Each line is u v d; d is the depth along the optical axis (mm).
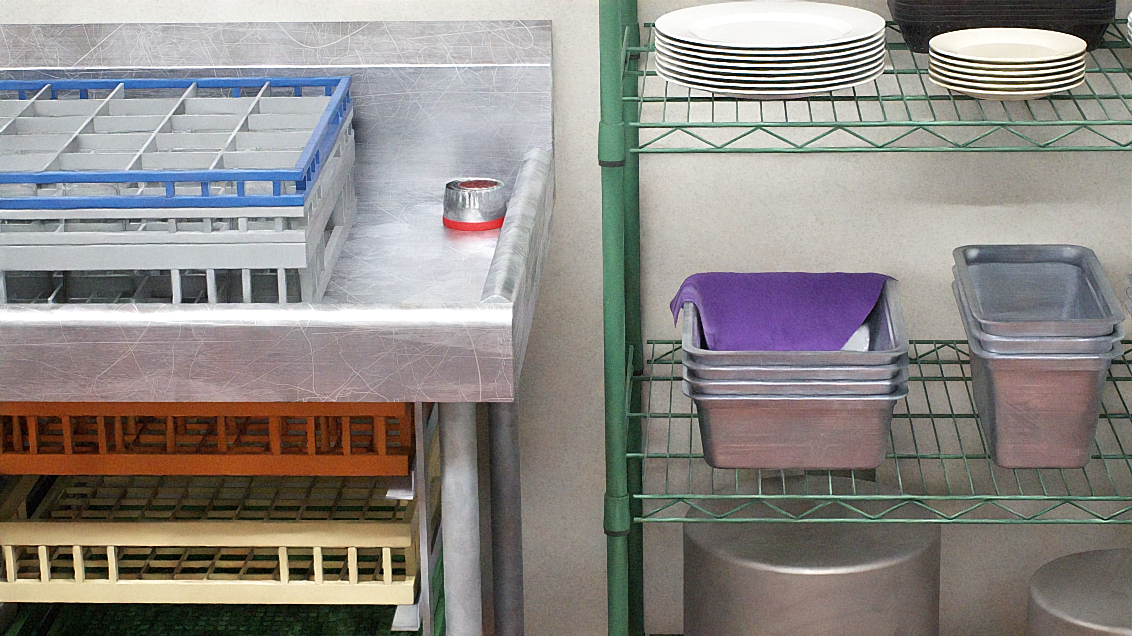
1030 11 3094
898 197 3446
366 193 3430
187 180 2853
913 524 3259
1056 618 3132
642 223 3478
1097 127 3401
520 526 3500
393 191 3427
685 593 3286
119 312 2761
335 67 3380
